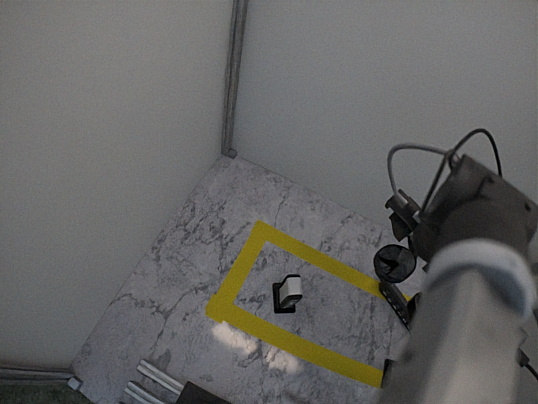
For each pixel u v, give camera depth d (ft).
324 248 1.940
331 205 2.178
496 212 0.367
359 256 1.949
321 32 1.270
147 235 1.610
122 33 0.742
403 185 1.758
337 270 1.854
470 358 0.208
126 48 0.796
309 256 1.882
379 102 1.419
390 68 1.247
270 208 2.059
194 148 1.737
